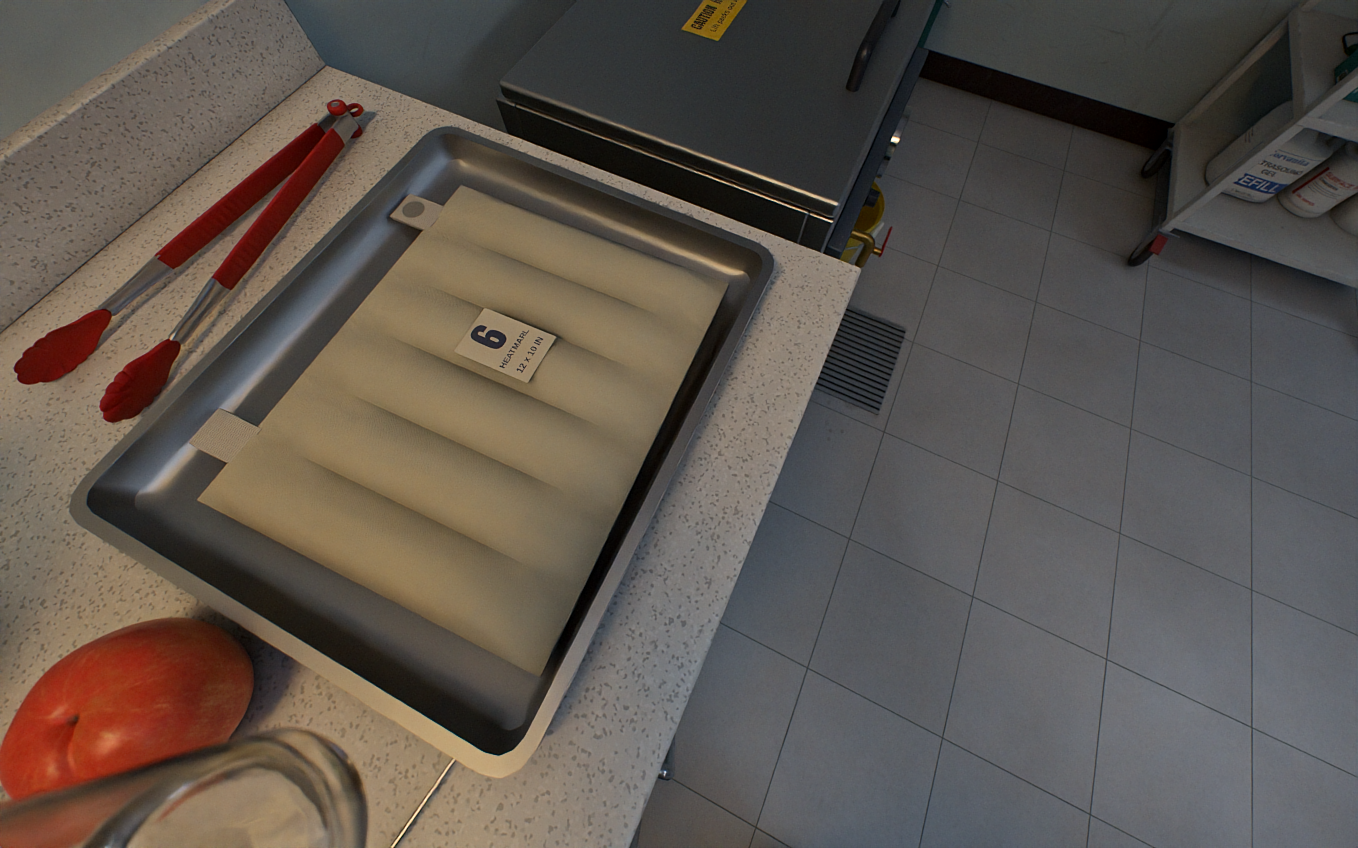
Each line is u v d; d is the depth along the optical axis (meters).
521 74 0.572
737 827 0.978
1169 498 1.268
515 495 0.310
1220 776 1.031
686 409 0.355
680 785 1.003
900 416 1.342
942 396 1.370
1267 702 1.088
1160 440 1.332
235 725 0.264
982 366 1.411
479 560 0.298
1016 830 0.987
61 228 0.386
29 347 0.343
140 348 0.377
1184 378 1.411
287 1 0.475
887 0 0.568
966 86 1.877
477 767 0.253
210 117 0.442
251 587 0.298
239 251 0.390
